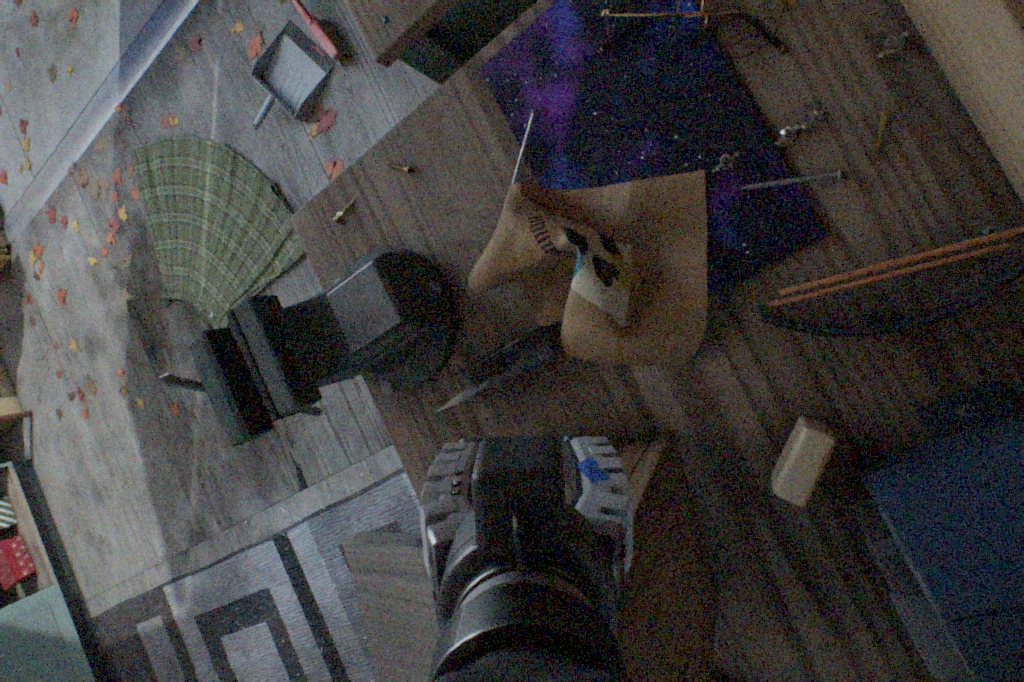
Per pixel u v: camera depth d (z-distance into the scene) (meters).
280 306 0.453
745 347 0.401
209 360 0.458
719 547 0.425
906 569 0.373
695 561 0.380
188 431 2.129
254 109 1.787
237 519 2.061
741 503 0.414
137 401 2.249
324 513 1.853
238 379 0.461
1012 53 0.264
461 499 0.184
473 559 0.138
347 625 1.866
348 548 0.312
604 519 0.165
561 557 0.137
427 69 0.567
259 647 2.083
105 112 2.120
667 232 0.409
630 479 0.337
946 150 0.338
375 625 0.307
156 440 2.226
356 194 0.538
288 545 1.949
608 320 0.375
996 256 0.333
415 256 0.475
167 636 2.345
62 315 2.424
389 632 0.299
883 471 0.346
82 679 2.440
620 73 0.412
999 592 0.208
